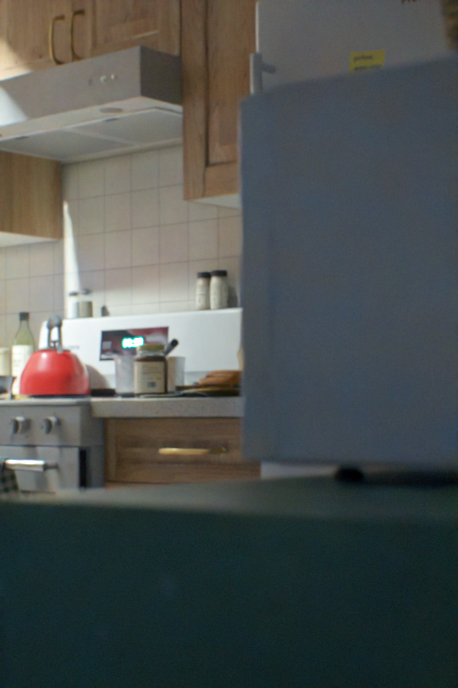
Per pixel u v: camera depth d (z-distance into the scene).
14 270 4.176
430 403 0.902
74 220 4.012
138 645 0.764
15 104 3.506
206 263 3.676
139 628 0.764
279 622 0.701
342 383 0.948
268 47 2.605
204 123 3.275
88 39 3.541
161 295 3.778
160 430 2.959
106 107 3.332
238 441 2.828
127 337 3.729
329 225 0.960
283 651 0.699
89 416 3.046
